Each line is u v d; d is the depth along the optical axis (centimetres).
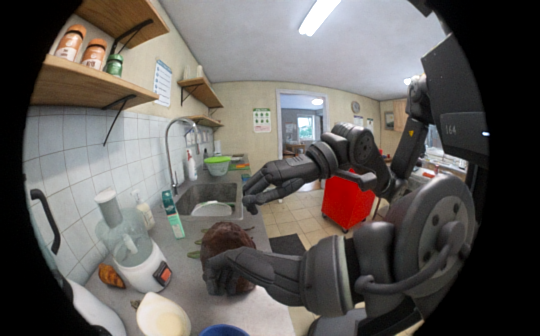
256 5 57.1
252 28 87.0
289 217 195.7
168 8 40.5
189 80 94.5
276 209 222.5
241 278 20.4
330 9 46.3
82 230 12.4
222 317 14.9
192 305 16.6
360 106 258.1
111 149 33.5
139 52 39.5
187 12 52.3
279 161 20.8
